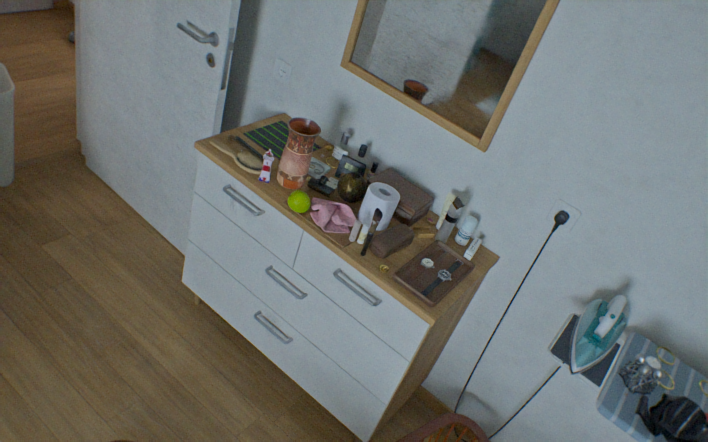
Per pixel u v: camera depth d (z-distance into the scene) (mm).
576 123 1628
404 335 1715
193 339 2305
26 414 1897
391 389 1836
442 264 1798
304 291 1915
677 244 1586
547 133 1687
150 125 2441
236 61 2332
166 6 2112
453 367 2237
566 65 1588
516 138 1749
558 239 1787
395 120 1983
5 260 2346
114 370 2107
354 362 1896
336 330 1891
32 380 1991
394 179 1970
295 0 2049
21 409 1905
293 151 1779
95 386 2038
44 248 2449
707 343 1634
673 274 1621
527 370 2035
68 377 2036
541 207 1782
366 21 1896
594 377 1516
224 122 2509
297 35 2101
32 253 2411
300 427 2138
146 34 2243
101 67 2522
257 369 2281
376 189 1813
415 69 1853
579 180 1682
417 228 1902
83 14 2543
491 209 1888
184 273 2319
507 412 2158
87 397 1999
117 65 2440
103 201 2768
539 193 1769
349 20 1947
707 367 1659
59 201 2687
